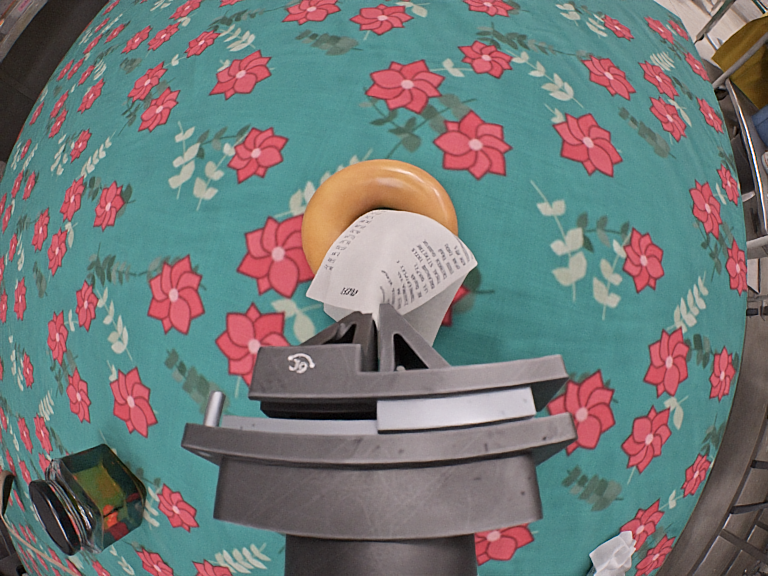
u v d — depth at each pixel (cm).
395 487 6.2
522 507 5.5
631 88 19.9
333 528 5.6
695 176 18.6
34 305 21.3
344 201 17.0
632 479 16.2
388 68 21.0
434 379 7.7
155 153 21.6
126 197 21.4
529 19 21.3
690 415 16.3
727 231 17.7
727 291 17.1
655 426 16.6
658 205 18.5
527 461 6.3
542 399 8.3
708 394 16.3
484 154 19.7
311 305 19.2
